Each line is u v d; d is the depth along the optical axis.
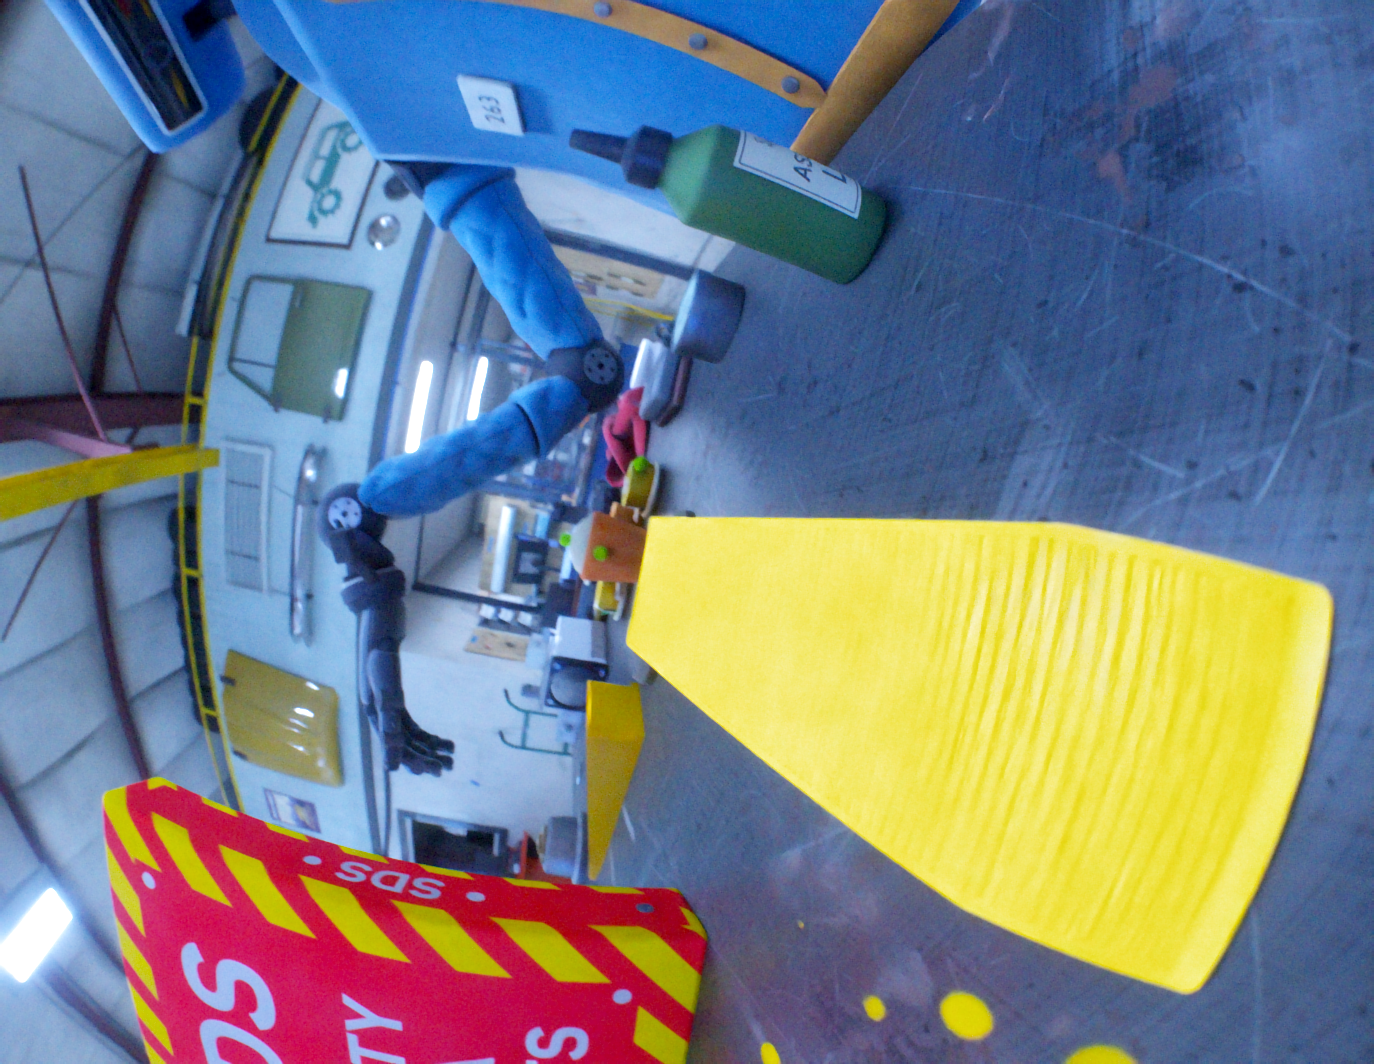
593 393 0.490
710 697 0.160
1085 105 0.063
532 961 0.151
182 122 0.153
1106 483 0.068
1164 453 0.056
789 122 0.196
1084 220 0.071
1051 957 0.050
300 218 2.197
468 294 3.756
